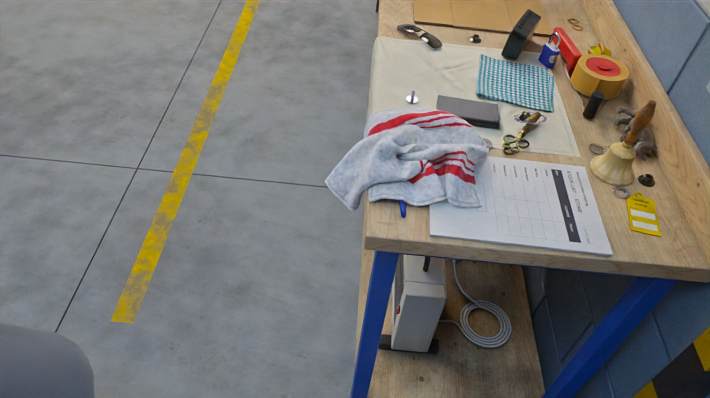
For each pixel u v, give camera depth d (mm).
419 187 924
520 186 958
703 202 898
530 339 1556
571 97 1175
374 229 872
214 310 1769
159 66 2697
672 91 1076
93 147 2259
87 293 1778
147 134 2340
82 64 2660
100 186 2110
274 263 1917
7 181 2092
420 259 1347
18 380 681
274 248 1964
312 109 2548
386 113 1060
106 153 2240
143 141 2307
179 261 1893
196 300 1790
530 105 1131
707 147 953
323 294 1843
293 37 2982
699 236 900
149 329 1705
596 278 1317
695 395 964
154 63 2711
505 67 1228
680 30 1068
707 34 983
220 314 1761
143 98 2510
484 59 1237
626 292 1024
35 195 2053
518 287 1680
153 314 1743
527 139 1060
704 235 888
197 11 3100
